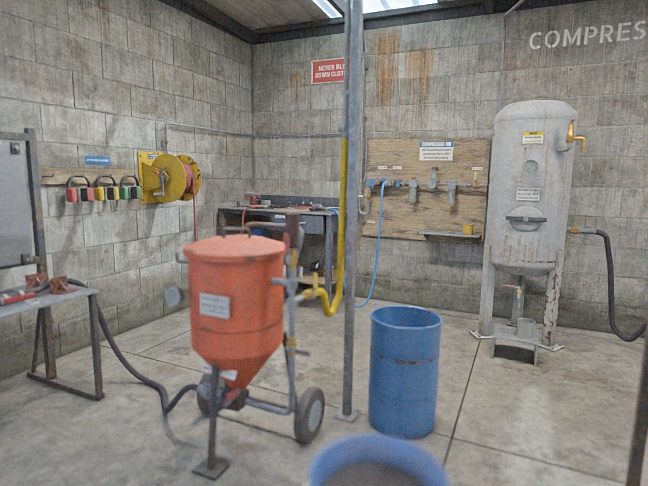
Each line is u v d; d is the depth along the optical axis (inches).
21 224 88.93
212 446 70.15
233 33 166.60
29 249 90.77
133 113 127.04
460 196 149.05
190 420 84.85
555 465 73.73
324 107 166.77
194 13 147.08
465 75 144.02
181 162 133.72
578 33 129.22
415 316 88.97
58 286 85.91
